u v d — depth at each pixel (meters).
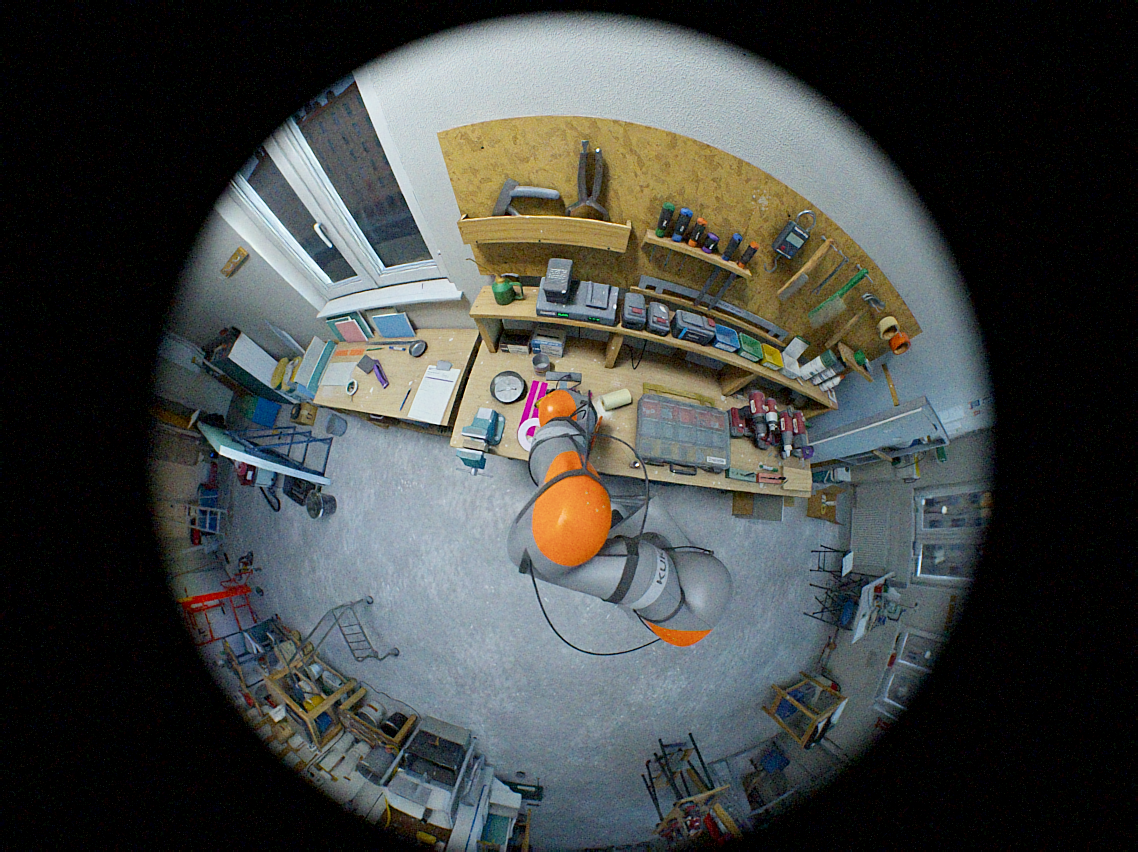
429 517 1.611
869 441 0.707
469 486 1.686
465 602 1.468
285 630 1.021
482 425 0.819
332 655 1.116
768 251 0.386
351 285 0.775
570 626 1.462
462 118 0.185
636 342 1.059
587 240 0.497
